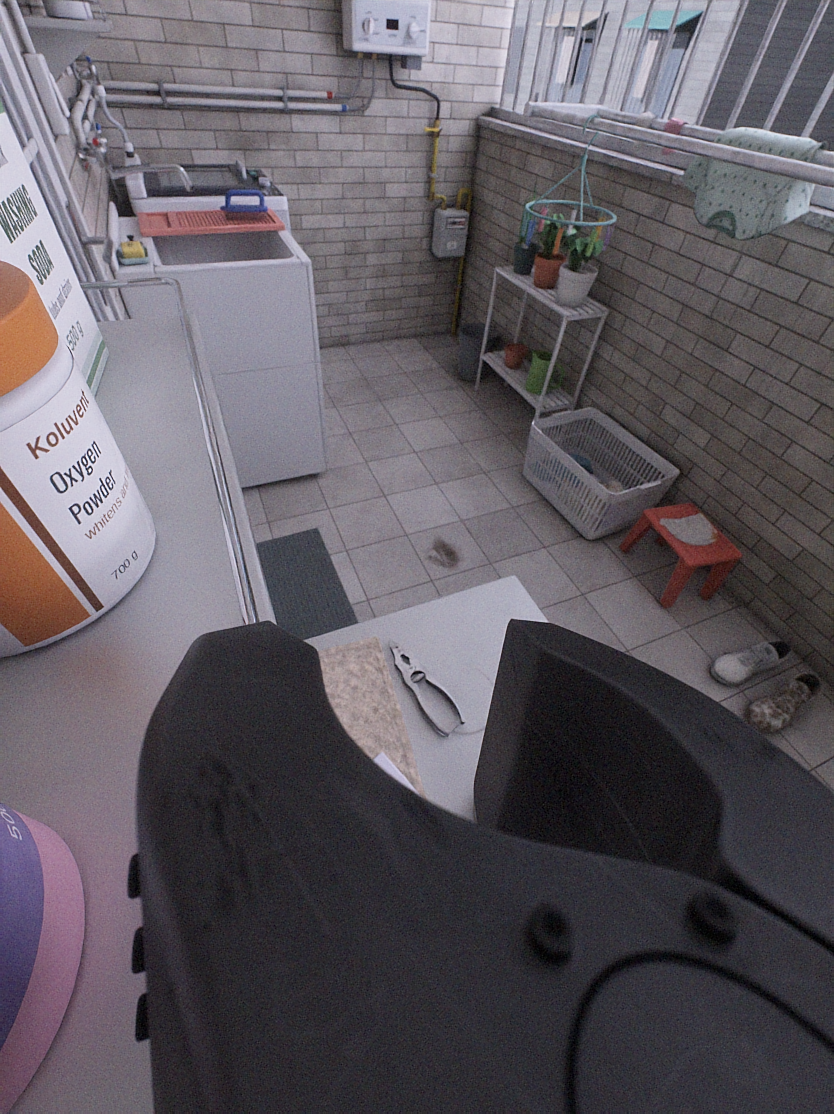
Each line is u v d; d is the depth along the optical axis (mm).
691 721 73
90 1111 110
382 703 495
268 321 1538
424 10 1944
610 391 2063
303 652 86
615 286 1903
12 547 155
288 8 1900
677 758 68
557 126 2045
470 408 2548
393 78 2124
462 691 514
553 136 2022
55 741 165
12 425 141
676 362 1736
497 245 2543
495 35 2209
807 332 1339
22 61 888
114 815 151
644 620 1650
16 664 184
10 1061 102
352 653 533
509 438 2374
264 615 206
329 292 2720
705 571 1828
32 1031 107
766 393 1478
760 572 1639
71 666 184
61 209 960
